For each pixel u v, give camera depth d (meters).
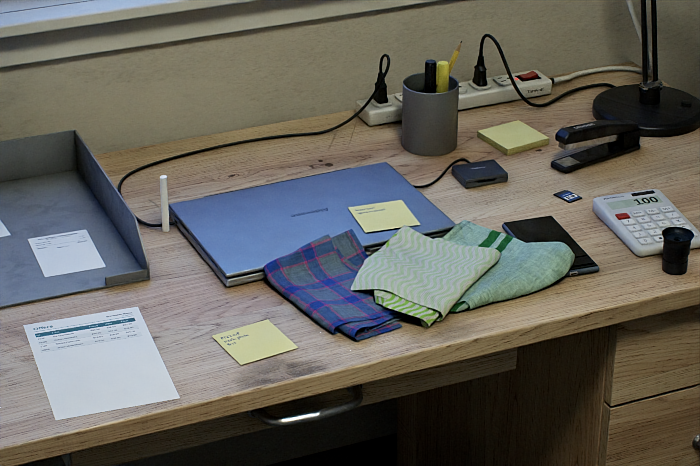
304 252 2.199
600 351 2.237
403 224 2.286
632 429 2.277
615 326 2.192
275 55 2.626
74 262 2.229
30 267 2.218
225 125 2.643
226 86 2.615
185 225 2.289
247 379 1.992
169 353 2.041
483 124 2.625
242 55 2.604
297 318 2.114
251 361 2.023
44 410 1.934
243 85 2.626
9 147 2.419
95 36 2.479
